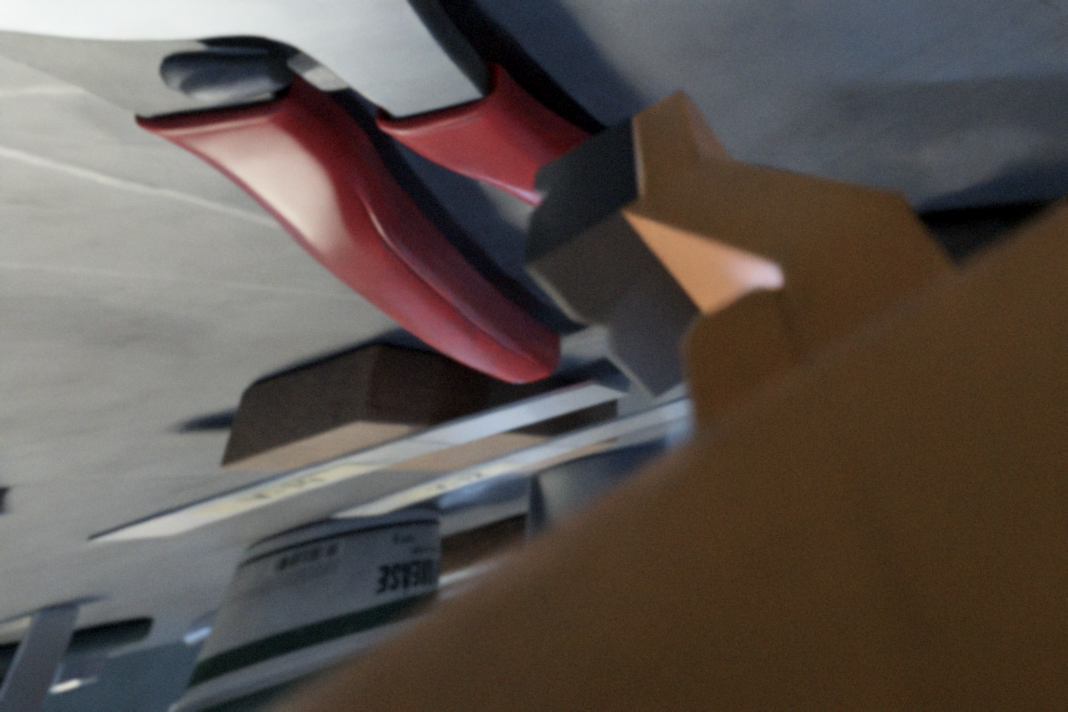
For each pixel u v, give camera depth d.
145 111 0.105
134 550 0.343
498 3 0.115
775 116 0.161
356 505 0.280
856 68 0.153
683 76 0.141
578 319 0.055
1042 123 0.194
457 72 0.105
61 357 0.178
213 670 0.359
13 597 0.354
